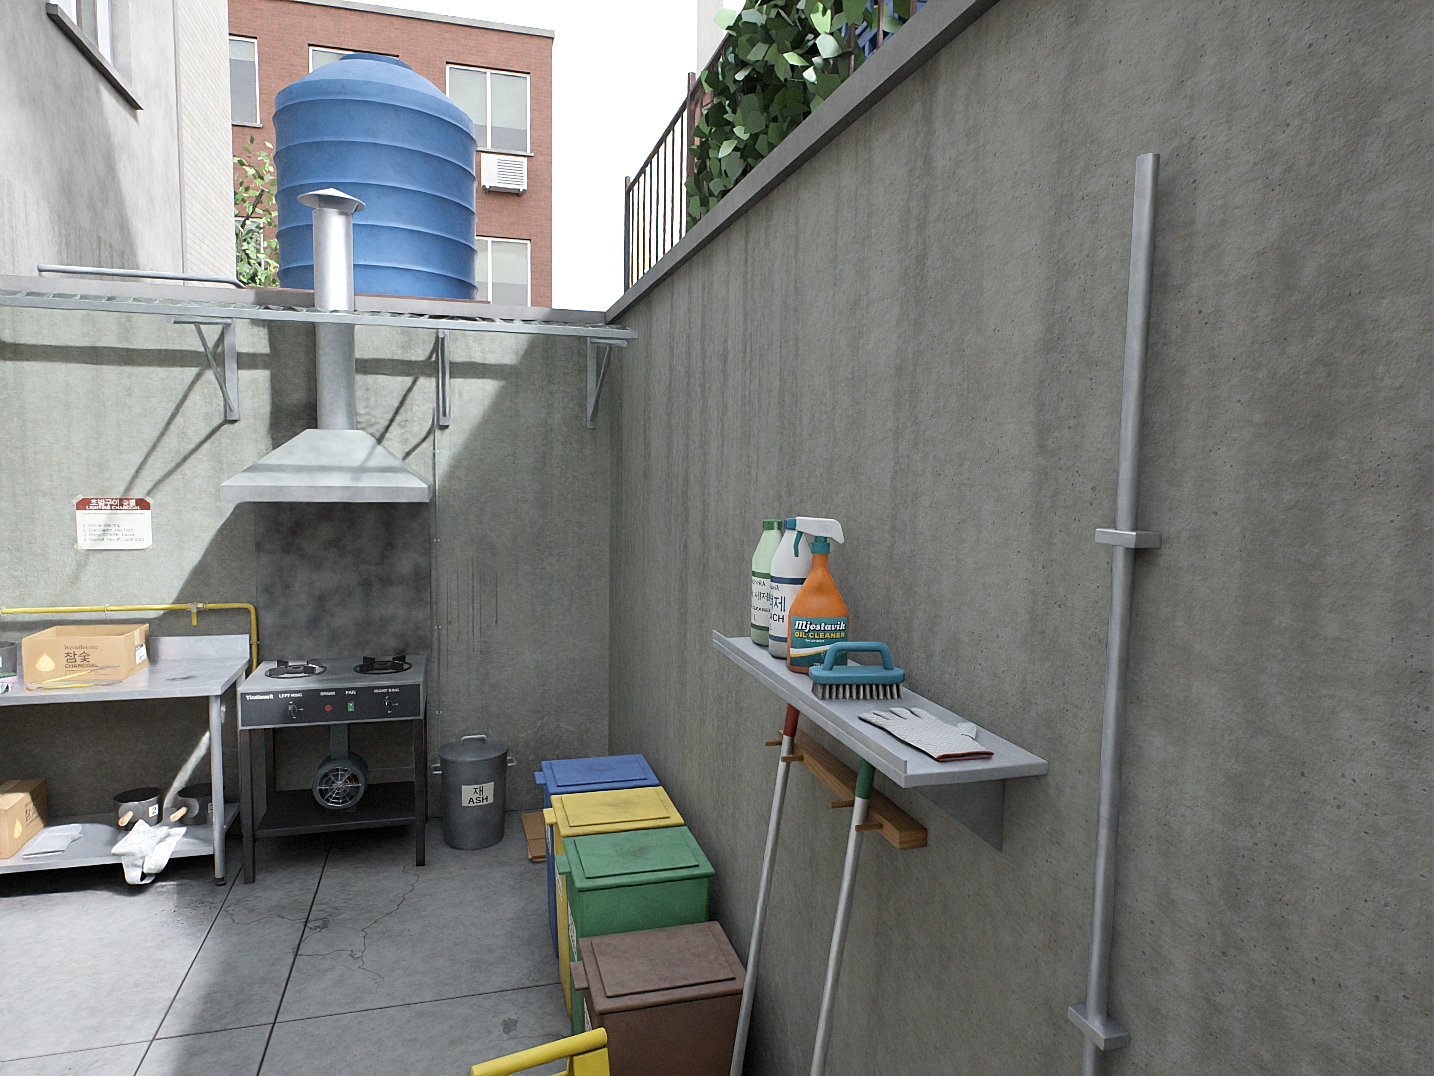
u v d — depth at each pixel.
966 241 1.277
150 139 5.985
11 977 2.859
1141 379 0.926
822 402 1.783
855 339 1.633
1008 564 1.187
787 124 2.075
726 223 2.341
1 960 2.953
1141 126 0.951
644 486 3.471
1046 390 1.108
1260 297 0.813
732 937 2.407
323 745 4.015
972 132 1.260
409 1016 2.694
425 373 3.981
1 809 3.317
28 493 3.619
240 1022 2.653
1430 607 0.673
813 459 1.830
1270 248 0.802
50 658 3.393
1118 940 0.996
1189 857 0.898
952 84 1.309
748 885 2.269
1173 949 0.919
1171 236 0.913
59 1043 2.545
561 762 3.173
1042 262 1.113
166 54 6.339
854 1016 1.666
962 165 1.285
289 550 3.880
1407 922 0.692
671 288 3.009
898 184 1.470
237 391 3.773
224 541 3.828
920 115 1.399
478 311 3.988
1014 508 1.174
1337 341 0.742
